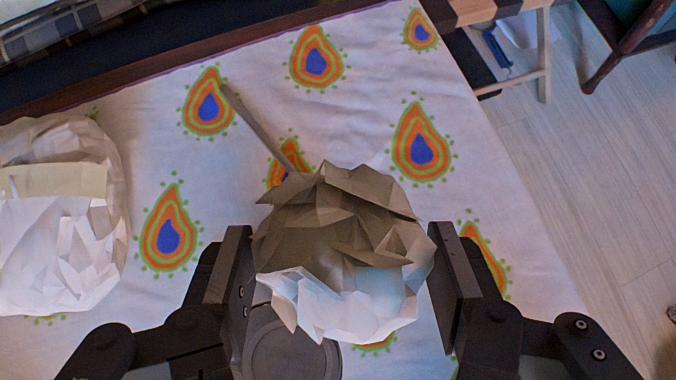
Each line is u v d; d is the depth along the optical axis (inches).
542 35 40.82
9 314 11.07
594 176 42.58
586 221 40.89
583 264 39.41
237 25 21.91
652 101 46.16
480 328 3.77
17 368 11.29
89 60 20.25
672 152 43.95
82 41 20.28
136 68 14.87
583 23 49.67
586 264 39.42
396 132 14.19
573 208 41.31
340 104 14.49
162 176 13.46
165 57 15.04
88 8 19.37
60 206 10.39
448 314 4.50
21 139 11.01
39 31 18.93
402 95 14.67
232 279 4.43
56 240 10.10
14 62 19.43
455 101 14.50
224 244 4.95
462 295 4.19
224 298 4.19
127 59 20.83
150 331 4.01
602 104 45.64
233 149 13.83
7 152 10.76
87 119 11.88
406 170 13.74
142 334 3.97
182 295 12.24
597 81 43.46
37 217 10.12
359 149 13.94
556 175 42.47
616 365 3.32
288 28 15.58
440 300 4.86
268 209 13.19
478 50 47.41
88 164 10.91
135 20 20.89
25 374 11.25
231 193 13.33
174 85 14.60
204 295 4.23
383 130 14.20
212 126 14.09
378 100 14.58
